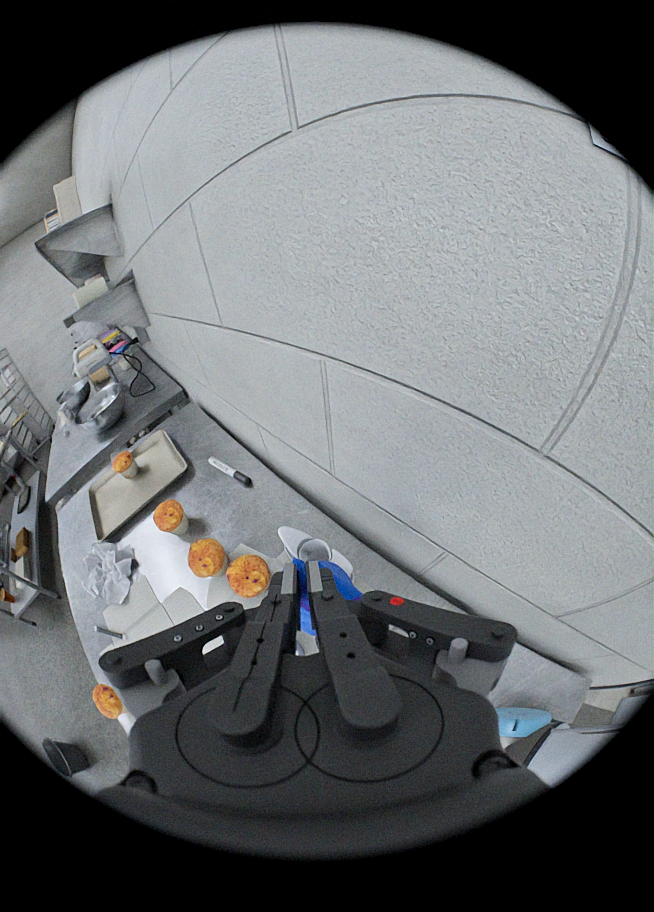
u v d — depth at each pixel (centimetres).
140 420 76.0
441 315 12.2
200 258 25.0
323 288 17.0
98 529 44.9
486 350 11.5
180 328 47.8
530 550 16.1
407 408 19.0
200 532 45.7
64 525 46.9
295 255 16.3
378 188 8.8
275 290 20.6
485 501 18.0
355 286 15.0
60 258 45.3
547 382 9.5
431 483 22.1
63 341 228.2
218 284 26.3
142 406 81.5
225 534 45.2
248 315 26.4
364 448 26.9
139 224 30.1
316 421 30.7
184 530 45.4
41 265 134.6
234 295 25.6
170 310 45.8
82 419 71.4
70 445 72.6
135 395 89.3
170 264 31.9
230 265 22.3
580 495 10.2
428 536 28.1
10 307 122.6
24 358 179.7
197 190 16.2
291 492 50.8
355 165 8.2
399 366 17.0
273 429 43.1
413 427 19.7
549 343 8.3
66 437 77.7
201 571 34.2
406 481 24.9
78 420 68.5
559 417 9.8
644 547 5.4
